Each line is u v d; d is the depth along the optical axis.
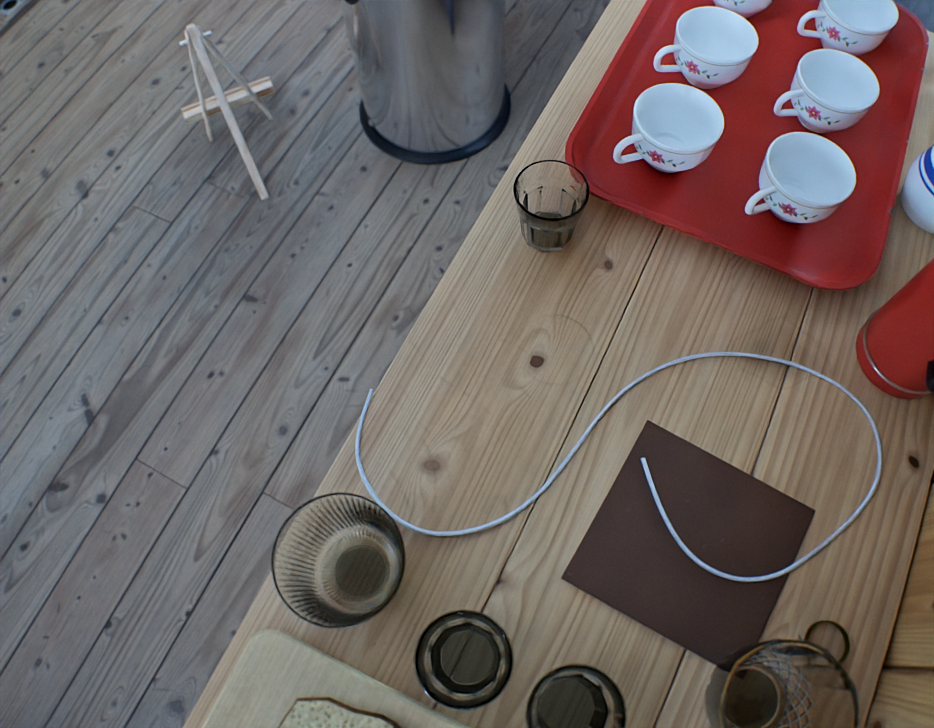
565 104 0.693
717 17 0.673
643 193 0.645
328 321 1.472
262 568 1.271
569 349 0.585
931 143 0.670
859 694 0.470
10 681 1.188
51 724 1.159
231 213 1.591
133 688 1.185
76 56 1.834
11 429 1.389
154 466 1.353
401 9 1.227
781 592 0.502
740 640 0.488
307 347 1.449
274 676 0.471
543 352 0.585
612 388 0.571
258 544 1.289
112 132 1.709
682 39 0.645
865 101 0.640
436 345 0.589
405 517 0.533
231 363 1.439
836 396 0.563
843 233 0.624
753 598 0.500
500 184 0.654
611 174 0.654
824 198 0.618
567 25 1.815
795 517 0.523
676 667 0.484
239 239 1.561
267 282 1.514
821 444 0.547
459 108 1.496
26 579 1.264
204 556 1.281
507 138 1.658
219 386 1.419
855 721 0.392
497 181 1.607
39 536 1.298
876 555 0.510
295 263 1.531
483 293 0.608
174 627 1.229
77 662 1.203
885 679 0.470
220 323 1.477
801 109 0.641
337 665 0.475
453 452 0.552
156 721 1.162
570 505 0.534
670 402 0.565
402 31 1.277
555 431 0.557
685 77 0.689
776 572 0.505
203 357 1.446
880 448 0.541
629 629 0.496
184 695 1.181
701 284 0.607
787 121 0.679
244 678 0.470
